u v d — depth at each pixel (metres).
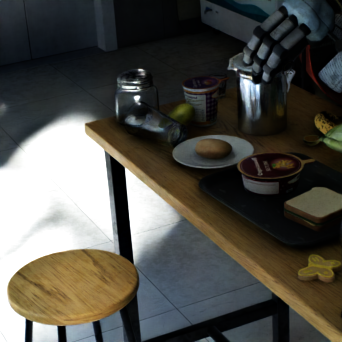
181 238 3.911
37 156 4.801
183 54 6.101
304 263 1.789
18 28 6.119
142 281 3.631
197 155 2.264
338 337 1.586
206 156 2.225
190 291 3.539
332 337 1.604
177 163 2.246
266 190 2.022
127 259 2.449
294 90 2.621
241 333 3.270
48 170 4.634
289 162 2.065
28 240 4.003
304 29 1.832
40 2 6.114
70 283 2.370
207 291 3.530
